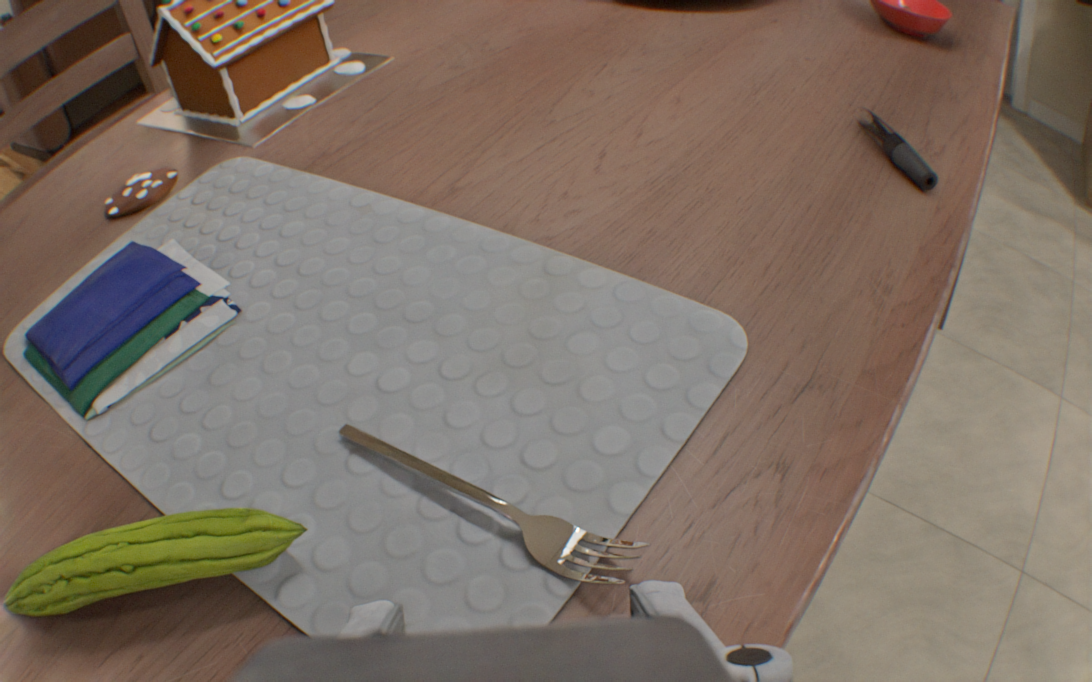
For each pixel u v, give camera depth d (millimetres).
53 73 2410
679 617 51
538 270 500
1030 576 1053
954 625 1038
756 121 596
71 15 869
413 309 493
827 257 477
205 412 464
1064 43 1668
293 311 512
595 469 396
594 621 52
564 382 436
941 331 1412
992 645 1000
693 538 365
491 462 408
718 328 445
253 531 366
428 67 743
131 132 792
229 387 475
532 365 447
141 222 634
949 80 642
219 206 622
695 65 677
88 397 479
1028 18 1700
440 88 704
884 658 1033
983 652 997
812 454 384
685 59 687
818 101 613
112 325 514
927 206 502
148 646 368
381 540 387
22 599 369
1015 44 1881
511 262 509
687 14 770
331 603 368
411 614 359
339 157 643
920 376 1349
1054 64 1755
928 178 508
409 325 484
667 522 373
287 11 702
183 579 369
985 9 828
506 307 482
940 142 560
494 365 452
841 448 383
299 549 391
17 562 414
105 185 711
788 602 336
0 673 365
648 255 499
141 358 500
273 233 578
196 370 490
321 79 764
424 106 683
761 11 769
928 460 1232
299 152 663
